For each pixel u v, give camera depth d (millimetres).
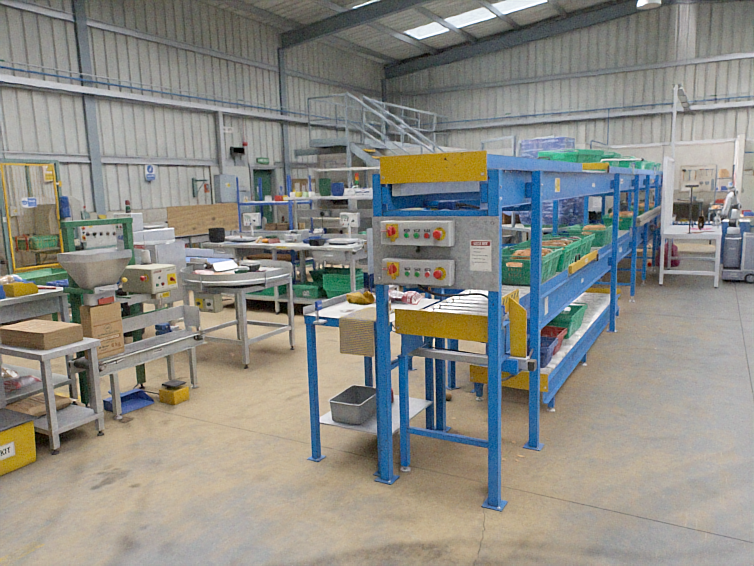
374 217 2938
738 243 8770
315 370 3346
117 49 11399
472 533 2655
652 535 2608
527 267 3994
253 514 2862
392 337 6132
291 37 15307
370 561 2478
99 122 11171
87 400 4334
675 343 5619
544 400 3944
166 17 12354
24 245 9372
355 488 3079
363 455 3454
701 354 5248
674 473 3149
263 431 3839
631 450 3427
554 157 5849
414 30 17209
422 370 5009
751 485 3010
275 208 13314
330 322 3228
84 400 4323
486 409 4104
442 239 2704
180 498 3033
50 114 10325
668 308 7139
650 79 16666
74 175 10760
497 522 2736
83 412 3851
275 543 2623
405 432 3203
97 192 11099
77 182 10816
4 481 3277
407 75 20108
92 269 3914
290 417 4061
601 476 3135
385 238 2846
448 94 19507
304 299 7279
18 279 4341
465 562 2454
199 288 5333
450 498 2955
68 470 3382
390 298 3538
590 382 4597
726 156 16027
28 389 4185
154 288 4385
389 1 13887
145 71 11969
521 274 4029
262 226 8560
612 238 5984
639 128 16976
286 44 15410
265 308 7826
